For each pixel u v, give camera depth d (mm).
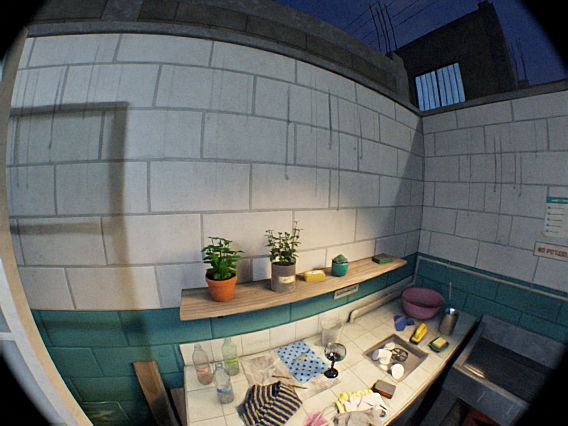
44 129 410
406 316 1103
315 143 905
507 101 717
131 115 564
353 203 1043
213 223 744
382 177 1133
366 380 661
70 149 473
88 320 530
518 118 680
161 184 646
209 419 472
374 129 1073
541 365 448
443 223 1237
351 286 1099
